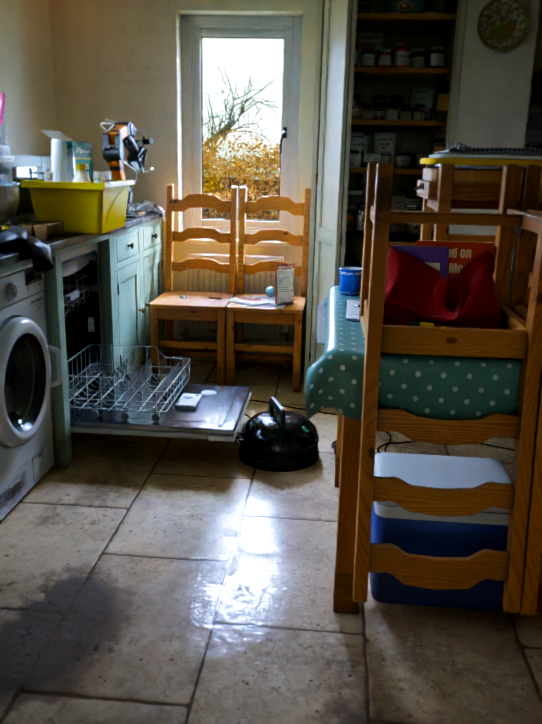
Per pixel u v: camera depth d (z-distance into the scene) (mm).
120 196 3134
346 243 4262
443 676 1788
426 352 1716
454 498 1762
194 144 4324
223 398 3263
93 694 1700
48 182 2849
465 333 1697
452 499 1762
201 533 2437
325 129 3485
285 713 1656
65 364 2843
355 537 1814
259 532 2454
